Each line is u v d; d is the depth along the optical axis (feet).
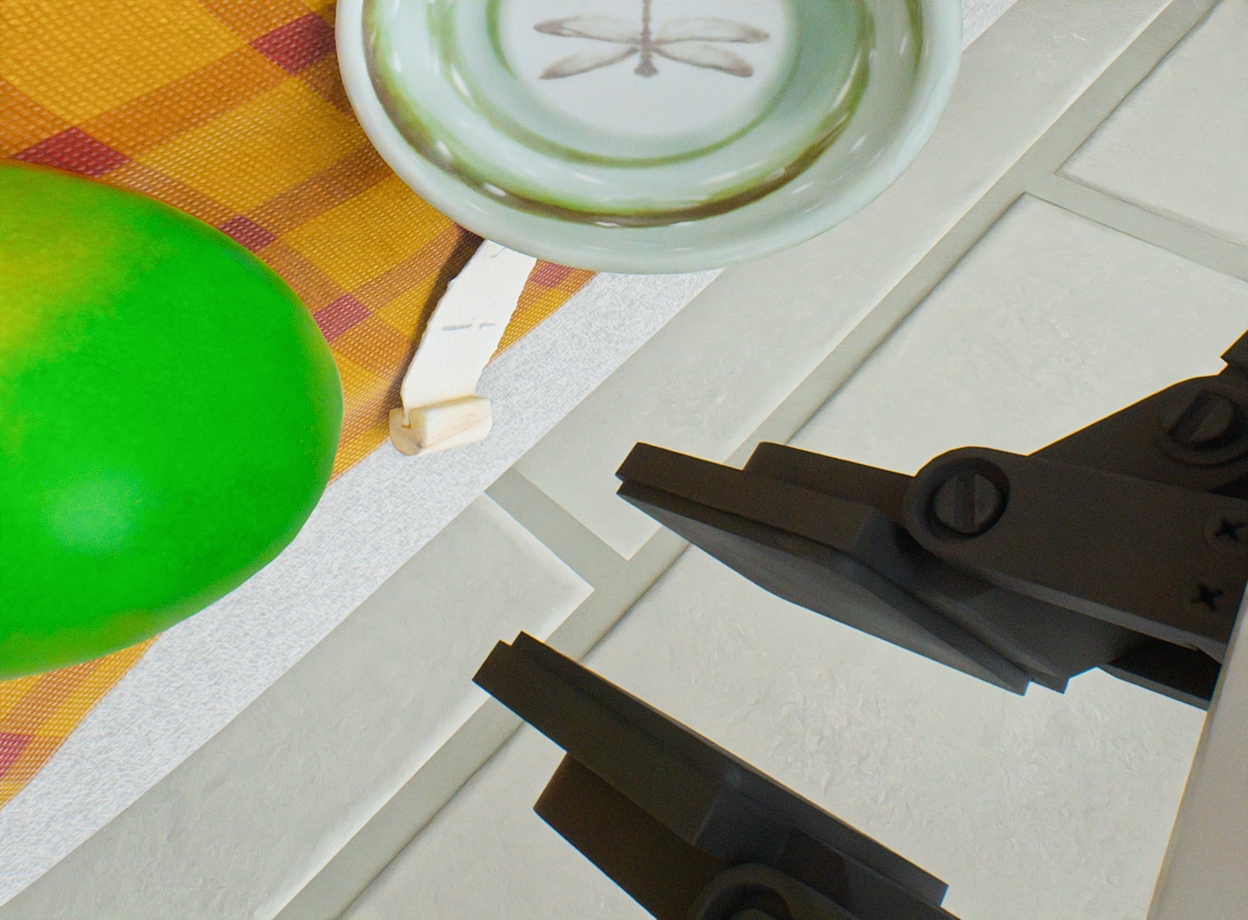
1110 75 1.501
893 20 0.560
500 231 0.575
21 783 0.741
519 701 0.353
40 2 0.519
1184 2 1.572
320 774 1.058
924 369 1.230
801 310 1.330
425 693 1.092
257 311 0.394
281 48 0.622
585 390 1.032
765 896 0.268
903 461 1.157
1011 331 1.240
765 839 0.285
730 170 0.590
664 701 1.037
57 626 0.312
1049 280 1.277
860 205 0.534
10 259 0.360
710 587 1.106
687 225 0.574
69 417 0.326
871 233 1.392
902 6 0.553
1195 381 0.326
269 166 0.653
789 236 0.540
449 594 1.162
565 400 1.016
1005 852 0.893
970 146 1.461
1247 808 0.199
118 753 0.808
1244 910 0.187
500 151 0.616
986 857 0.894
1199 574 0.262
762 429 1.227
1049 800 0.912
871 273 1.347
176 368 0.352
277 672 0.899
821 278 1.358
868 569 0.328
